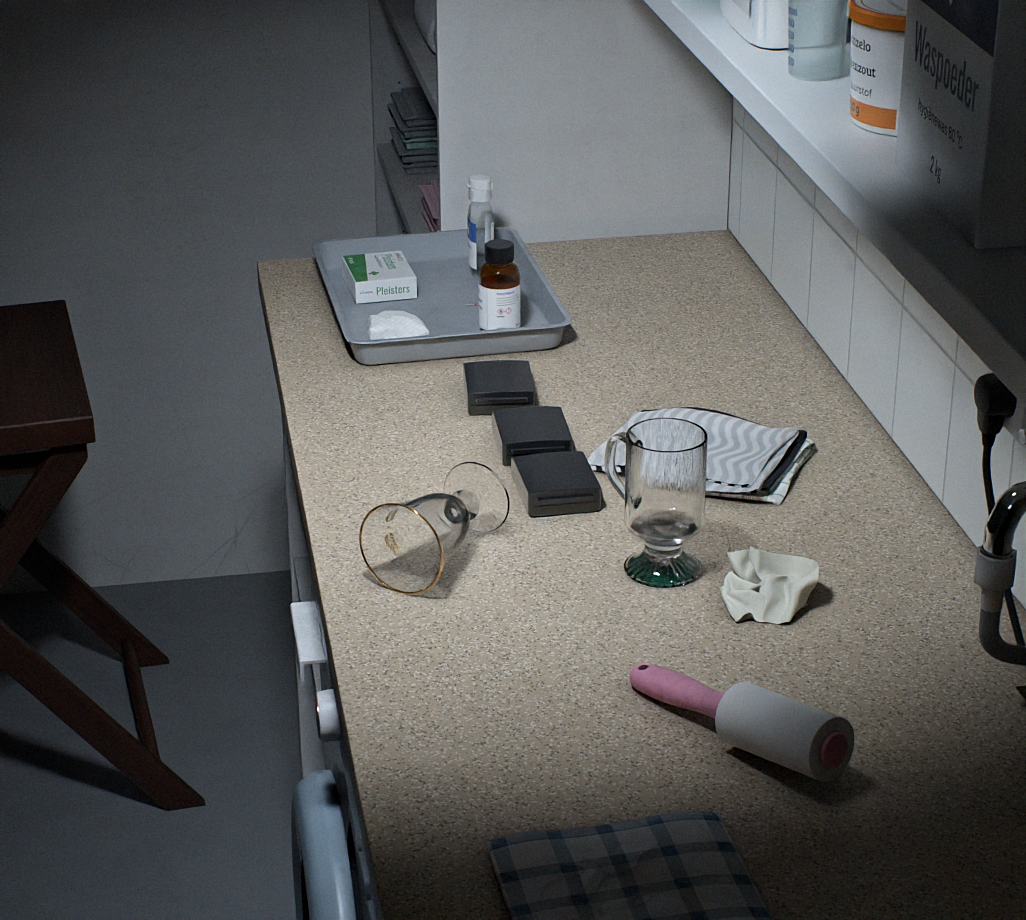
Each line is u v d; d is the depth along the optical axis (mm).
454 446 2244
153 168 3548
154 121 3513
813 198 2439
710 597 1951
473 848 1618
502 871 1582
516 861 1590
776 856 1602
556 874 1573
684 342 2481
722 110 2770
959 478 2053
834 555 2017
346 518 2103
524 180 2774
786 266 2566
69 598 3531
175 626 3740
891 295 2204
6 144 3495
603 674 1836
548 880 1567
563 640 1888
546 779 1697
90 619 3557
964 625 1898
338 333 2524
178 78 3488
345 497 2143
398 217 3600
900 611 1922
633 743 1740
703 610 1930
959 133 1514
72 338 3187
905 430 2194
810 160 1726
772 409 2312
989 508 1838
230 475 3813
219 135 3539
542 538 2058
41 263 3592
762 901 1545
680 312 2563
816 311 2462
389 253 2675
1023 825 1631
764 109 1843
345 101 3544
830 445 2230
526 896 1553
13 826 3218
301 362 2449
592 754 1727
